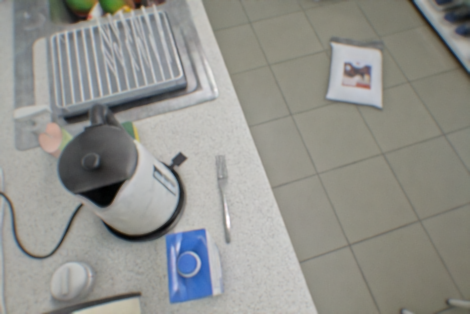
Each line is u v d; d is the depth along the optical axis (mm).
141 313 541
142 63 769
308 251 1417
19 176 647
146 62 711
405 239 1439
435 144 1644
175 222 588
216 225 605
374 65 1779
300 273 568
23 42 797
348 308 1320
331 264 1393
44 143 586
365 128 1684
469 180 1560
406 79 1821
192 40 800
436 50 1913
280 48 1920
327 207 1502
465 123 1697
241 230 601
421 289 1351
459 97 1769
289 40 1947
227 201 625
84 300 549
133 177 422
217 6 2072
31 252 583
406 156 1615
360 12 2049
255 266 573
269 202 624
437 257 1406
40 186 638
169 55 780
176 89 744
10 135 687
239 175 648
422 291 1347
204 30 817
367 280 1366
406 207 1502
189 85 748
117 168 414
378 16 2034
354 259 1402
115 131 439
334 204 1508
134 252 583
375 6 2072
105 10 989
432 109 1735
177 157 620
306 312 542
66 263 542
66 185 407
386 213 1490
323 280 1366
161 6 851
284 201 1514
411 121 1703
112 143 428
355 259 1402
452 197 1523
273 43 1937
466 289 1351
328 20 2019
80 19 1069
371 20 2019
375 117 1713
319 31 1979
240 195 630
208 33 813
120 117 704
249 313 541
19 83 742
